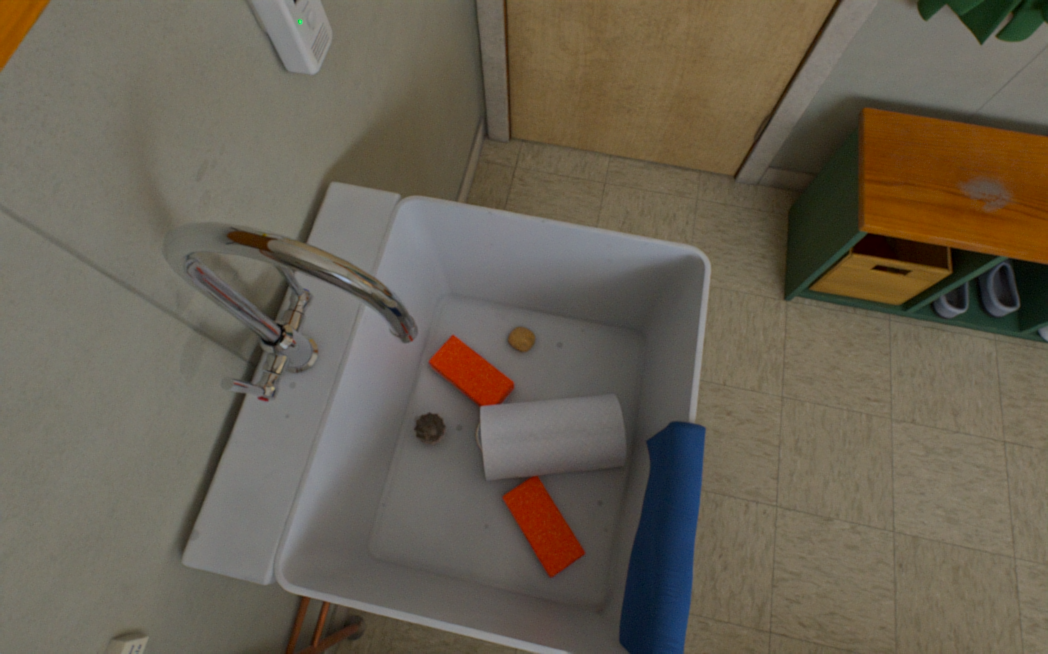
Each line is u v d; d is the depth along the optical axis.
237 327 0.714
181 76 0.540
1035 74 1.301
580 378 1.055
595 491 0.982
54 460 0.483
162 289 0.571
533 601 0.881
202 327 0.645
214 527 0.672
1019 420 1.574
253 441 0.708
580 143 1.862
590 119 1.748
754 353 1.646
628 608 0.721
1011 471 1.525
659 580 0.650
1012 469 1.527
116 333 0.523
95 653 0.578
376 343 0.834
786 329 1.672
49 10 0.405
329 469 0.750
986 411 1.583
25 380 0.443
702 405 1.592
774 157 1.711
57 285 0.454
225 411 0.724
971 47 1.273
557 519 0.924
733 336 1.665
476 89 1.716
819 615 1.403
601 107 1.691
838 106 1.501
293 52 0.667
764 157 1.716
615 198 1.836
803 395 1.601
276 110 0.705
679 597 0.636
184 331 0.616
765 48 1.388
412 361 1.017
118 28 0.463
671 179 1.861
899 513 1.488
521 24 1.475
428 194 1.431
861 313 1.690
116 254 0.506
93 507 0.537
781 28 1.330
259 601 0.930
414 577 0.861
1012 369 1.627
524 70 1.619
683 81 1.536
